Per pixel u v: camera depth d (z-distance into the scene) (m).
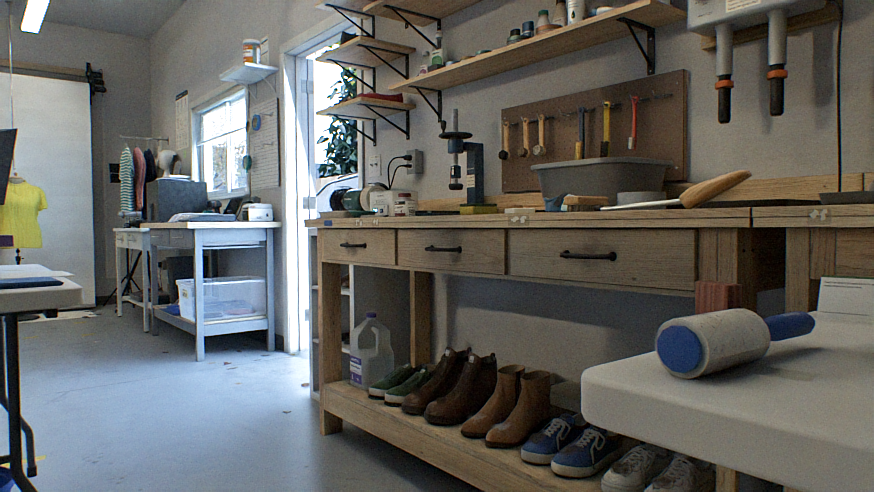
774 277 1.300
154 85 6.730
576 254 1.333
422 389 2.086
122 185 6.127
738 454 0.415
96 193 6.545
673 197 1.790
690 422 0.442
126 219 6.475
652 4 1.645
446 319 2.696
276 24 4.072
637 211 1.225
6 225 5.408
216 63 5.060
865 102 1.420
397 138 2.965
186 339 4.556
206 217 3.774
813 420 0.397
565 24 2.045
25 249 5.863
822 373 0.519
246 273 4.636
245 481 2.016
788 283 1.039
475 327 2.542
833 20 1.457
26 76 5.853
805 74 1.520
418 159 2.786
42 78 5.934
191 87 5.635
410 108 2.835
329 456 2.228
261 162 4.281
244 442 2.380
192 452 2.279
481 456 1.683
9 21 5.679
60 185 6.035
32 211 5.529
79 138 6.131
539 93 2.225
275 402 2.914
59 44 6.303
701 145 1.740
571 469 1.501
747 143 1.637
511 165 2.313
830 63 1.475
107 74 6.588
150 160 6.040
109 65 6.599
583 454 1.539
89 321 5.463
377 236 2.063
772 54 1.457
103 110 6.556
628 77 1.925
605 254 1.299
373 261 2.088
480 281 2.509
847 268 0.969
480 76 2.430
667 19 1.766
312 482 2.004
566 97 2.093
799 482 0.385
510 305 2.373
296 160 4.036
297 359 3.846
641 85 1.860
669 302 1.832
